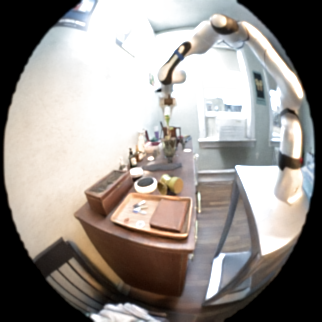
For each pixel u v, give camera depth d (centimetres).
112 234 28.3
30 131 18.0
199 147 199.9
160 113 181.3
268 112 138.7
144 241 26.0
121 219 33.4
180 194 43.3
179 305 43.1
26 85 10.0
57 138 31.2
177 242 24.7
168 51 162.5
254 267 12.5
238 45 26.4
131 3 58.7
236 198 52.0
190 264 80.5
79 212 35.9
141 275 38.0
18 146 12.4
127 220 32.7
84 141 46.0
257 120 152.9
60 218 29.1
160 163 73.1
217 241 96.0
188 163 69.6
